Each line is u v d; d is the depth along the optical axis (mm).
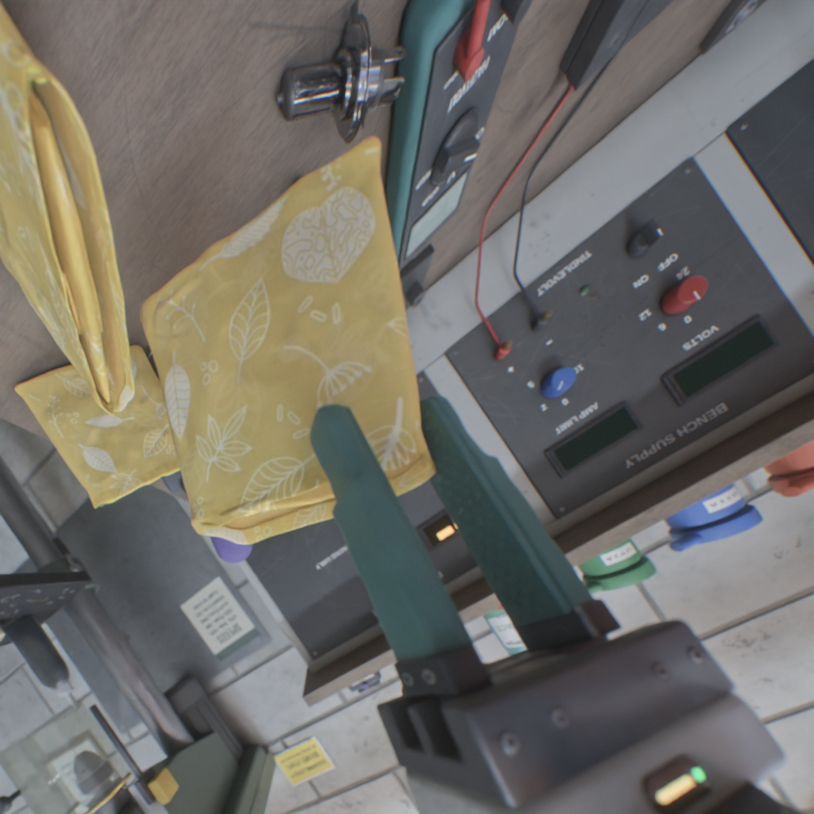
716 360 411
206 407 135
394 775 768
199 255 248
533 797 57
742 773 65
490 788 59
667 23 315
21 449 860
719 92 380
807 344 394
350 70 186
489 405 479
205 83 173
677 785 60
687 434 433
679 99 388
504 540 99
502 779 57
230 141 200
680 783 61
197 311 133
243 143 205
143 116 170
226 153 204
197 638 822
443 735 76
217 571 779
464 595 500
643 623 602
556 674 67
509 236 445
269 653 788
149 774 491
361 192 110
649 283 418
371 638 578
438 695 82
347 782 796
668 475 440
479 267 428
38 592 491
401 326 110
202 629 814
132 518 809
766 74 369
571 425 460
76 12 135
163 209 210
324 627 592
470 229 414
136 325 266
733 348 406
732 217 391
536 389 463
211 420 136
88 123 162
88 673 922
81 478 250
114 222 201
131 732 929
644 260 415
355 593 569
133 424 260
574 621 88
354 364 113
